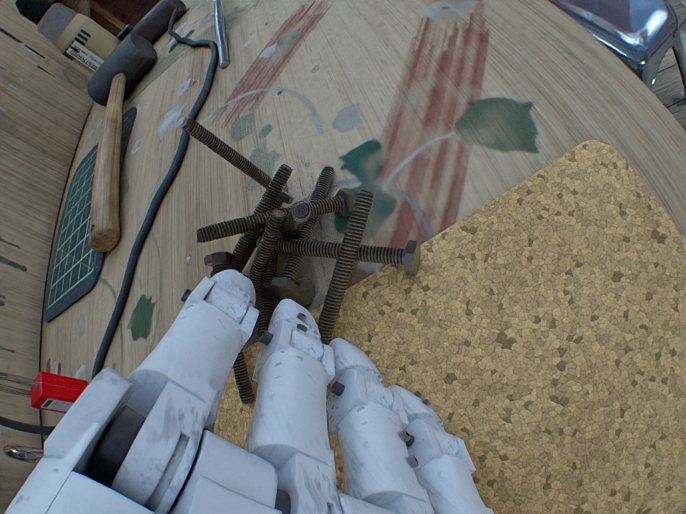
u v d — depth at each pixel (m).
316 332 0.096
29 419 0.282
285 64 0.241
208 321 0.064
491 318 0.120
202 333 0.060
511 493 0.096
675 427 0.074
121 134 0.341
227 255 0.162
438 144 0.158
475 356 0.119
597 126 0.122
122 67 0.382
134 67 0.391
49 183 0.430
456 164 0.150
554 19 0.145
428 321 0.132
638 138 0.111
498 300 0.121
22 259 0.355
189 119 0.142
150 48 0.407
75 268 0.321
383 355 0.136
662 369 0.083
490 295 0.123
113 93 0.364
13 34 0.388
